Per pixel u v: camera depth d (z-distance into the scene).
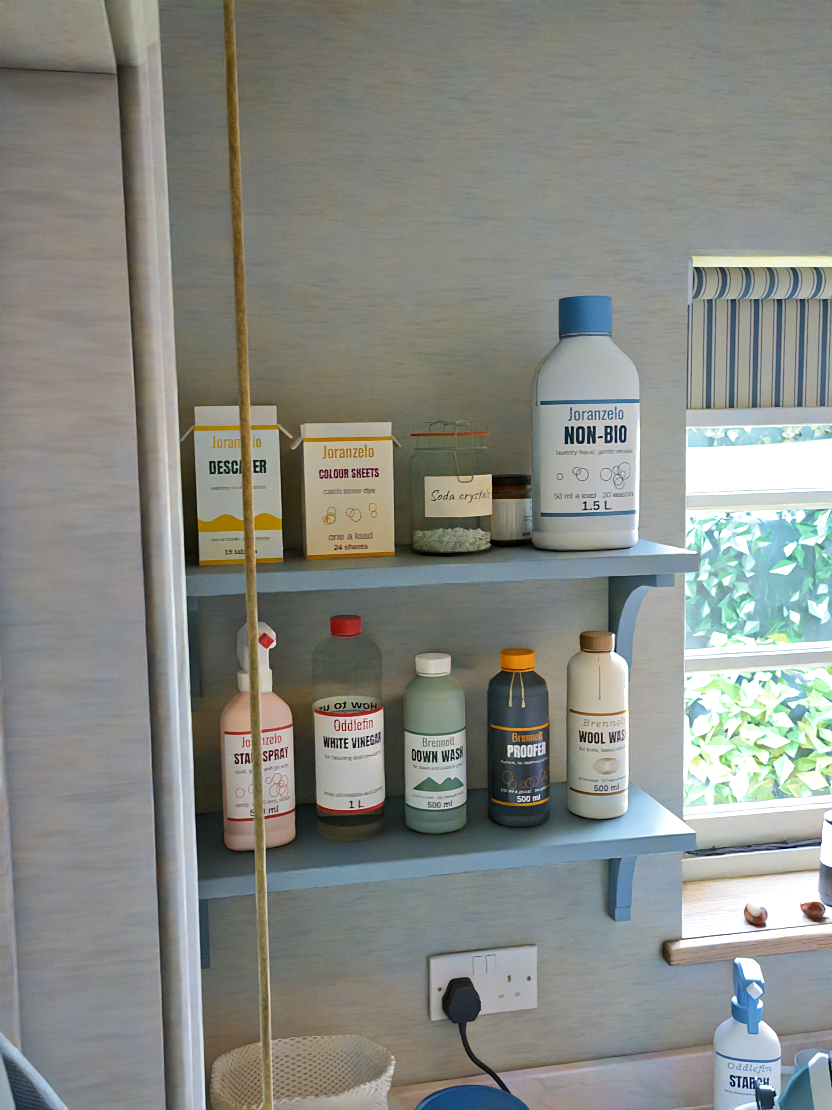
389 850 1.224
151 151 0.526
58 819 0.542
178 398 1.300
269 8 1.273
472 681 1.411
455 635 1.400
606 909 1.484
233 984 1.392
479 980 1.449
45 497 0.524
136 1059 0.563
